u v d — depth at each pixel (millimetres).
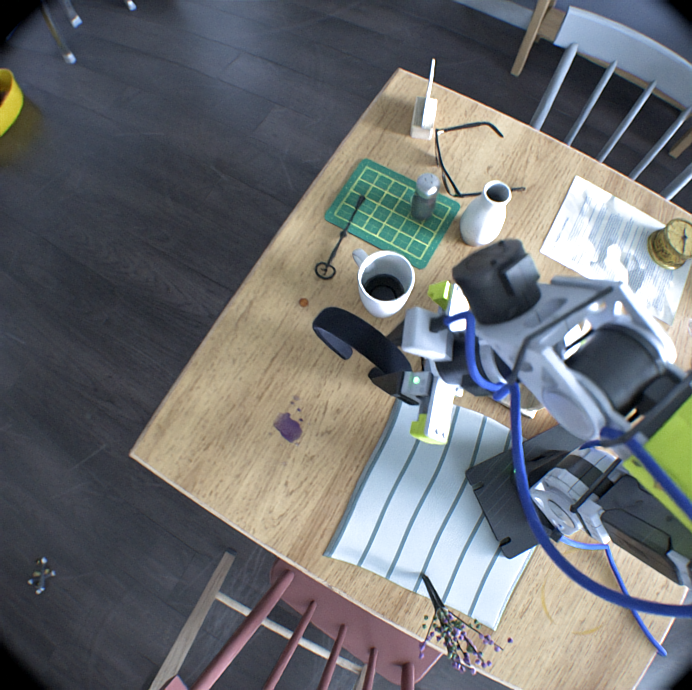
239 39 1677
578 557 513
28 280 1421
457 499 534
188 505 1234
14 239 1464
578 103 1572
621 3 1336
